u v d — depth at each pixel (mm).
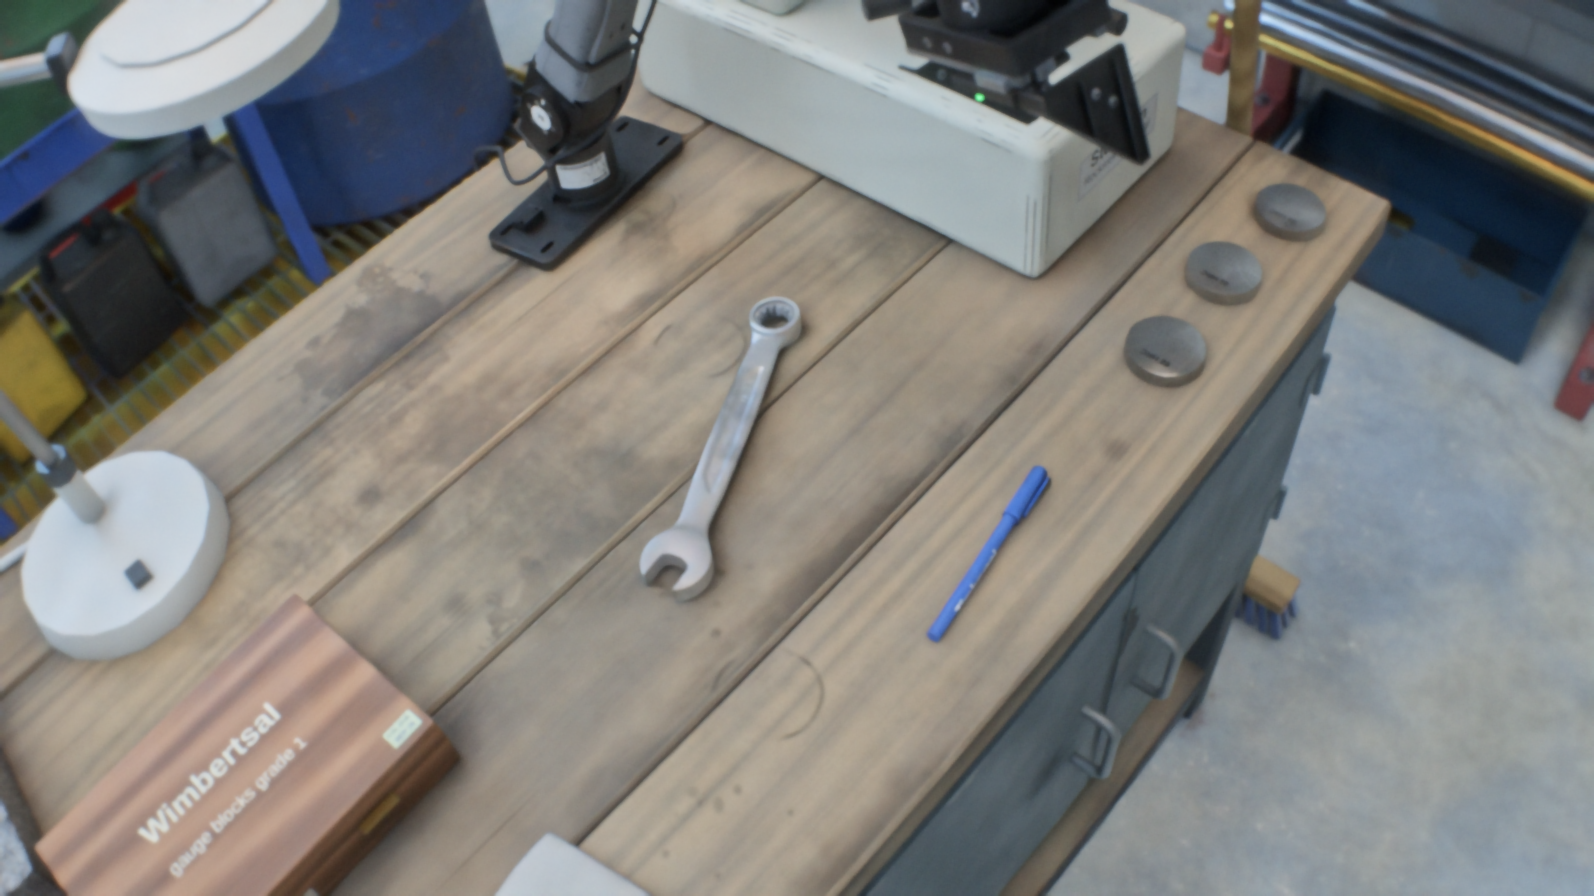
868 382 904
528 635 796
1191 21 2540
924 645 766
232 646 809
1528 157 1765
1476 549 1758
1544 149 1780
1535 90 1879
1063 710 919
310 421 935
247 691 727
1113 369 891
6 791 711
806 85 981
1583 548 1733
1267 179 1008
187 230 2039
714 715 749
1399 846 1491
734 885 680
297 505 883
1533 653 1636
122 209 2416
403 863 702
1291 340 896
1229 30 2036
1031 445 855
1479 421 1907
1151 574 924
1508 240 2145
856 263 983
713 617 793
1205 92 2506
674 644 783
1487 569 1734
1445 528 1788
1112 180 964
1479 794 1518
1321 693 1645
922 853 805
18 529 2044
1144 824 1560
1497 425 1898
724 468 850
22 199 1630
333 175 2177
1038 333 919
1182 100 2494
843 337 939
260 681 731
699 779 723
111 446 2150
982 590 787
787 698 752
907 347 922
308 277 2178
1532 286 2080
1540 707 1582
